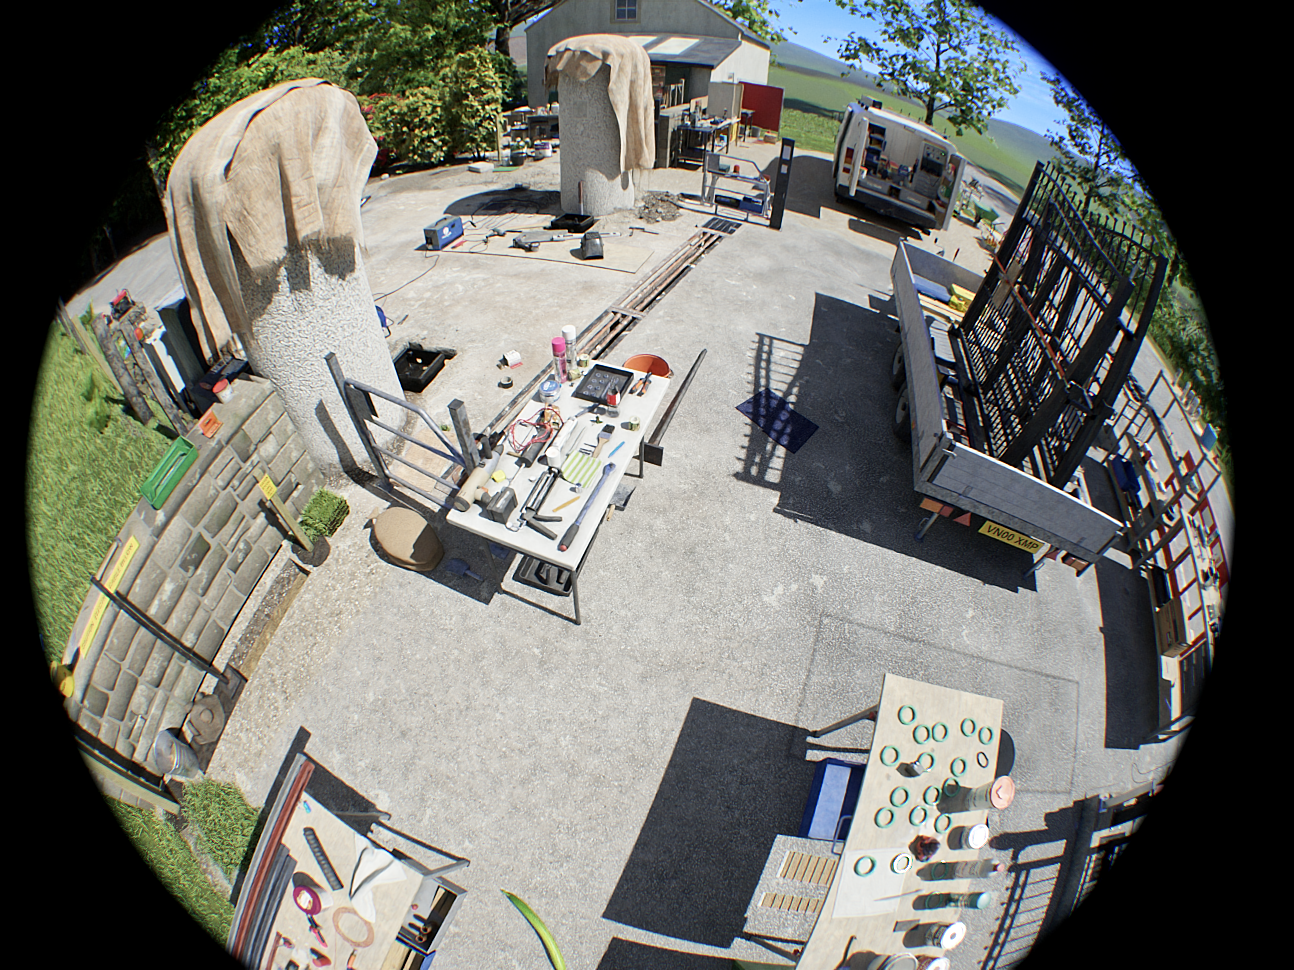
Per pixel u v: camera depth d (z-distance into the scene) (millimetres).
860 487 3044
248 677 2228
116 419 2733
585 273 4625
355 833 1111
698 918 1563
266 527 2503
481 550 2712
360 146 1829
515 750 2060
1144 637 2164
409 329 4063
